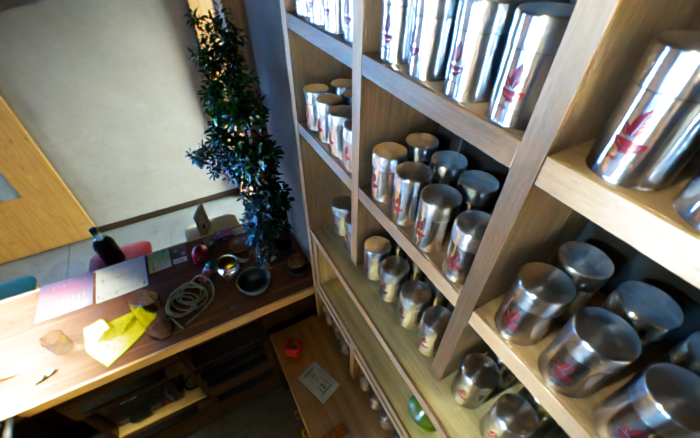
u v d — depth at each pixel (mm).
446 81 409
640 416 328
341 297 1126
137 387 1347
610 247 494
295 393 1408
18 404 1154
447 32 410
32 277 1900
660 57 230
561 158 312
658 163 257
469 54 367
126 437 1599
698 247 236
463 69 380
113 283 1530
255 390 1920
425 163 666
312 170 1079
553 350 405
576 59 264
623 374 433
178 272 1580
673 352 369
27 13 2051
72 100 2415
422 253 583
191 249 1688
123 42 2354
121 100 2558
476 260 453
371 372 944
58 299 1464
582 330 363
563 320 486
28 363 1258
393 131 674
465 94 395
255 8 1066
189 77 2684
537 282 409
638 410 329
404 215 616
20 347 1304
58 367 1248
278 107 1209
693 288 420
